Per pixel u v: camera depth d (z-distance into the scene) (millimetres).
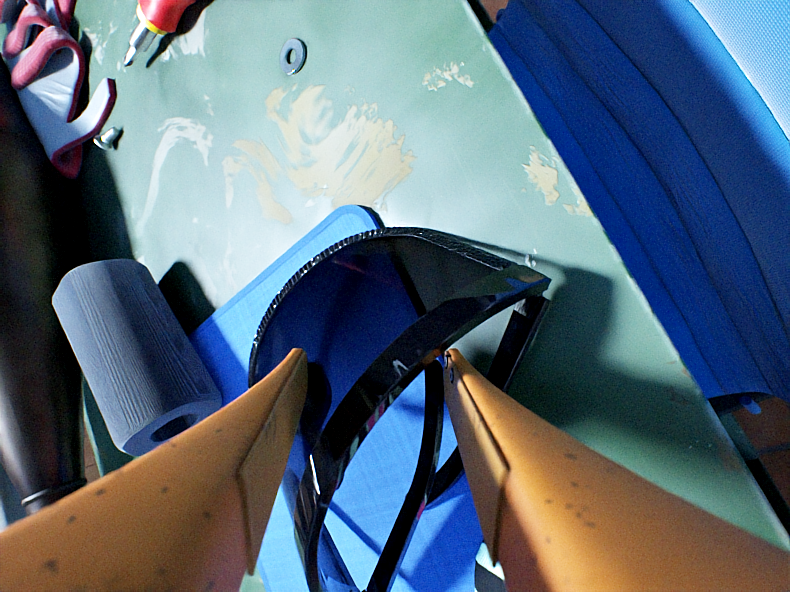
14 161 270
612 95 303
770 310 236
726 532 57
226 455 73
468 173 151
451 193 155
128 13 267
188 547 55
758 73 171
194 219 244
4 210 255
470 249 140
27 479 233
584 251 132
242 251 223
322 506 112
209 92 228
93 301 215
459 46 149
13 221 257
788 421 633
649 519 59
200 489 64
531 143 138
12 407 235
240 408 90
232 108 219
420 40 157
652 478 126
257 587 237
